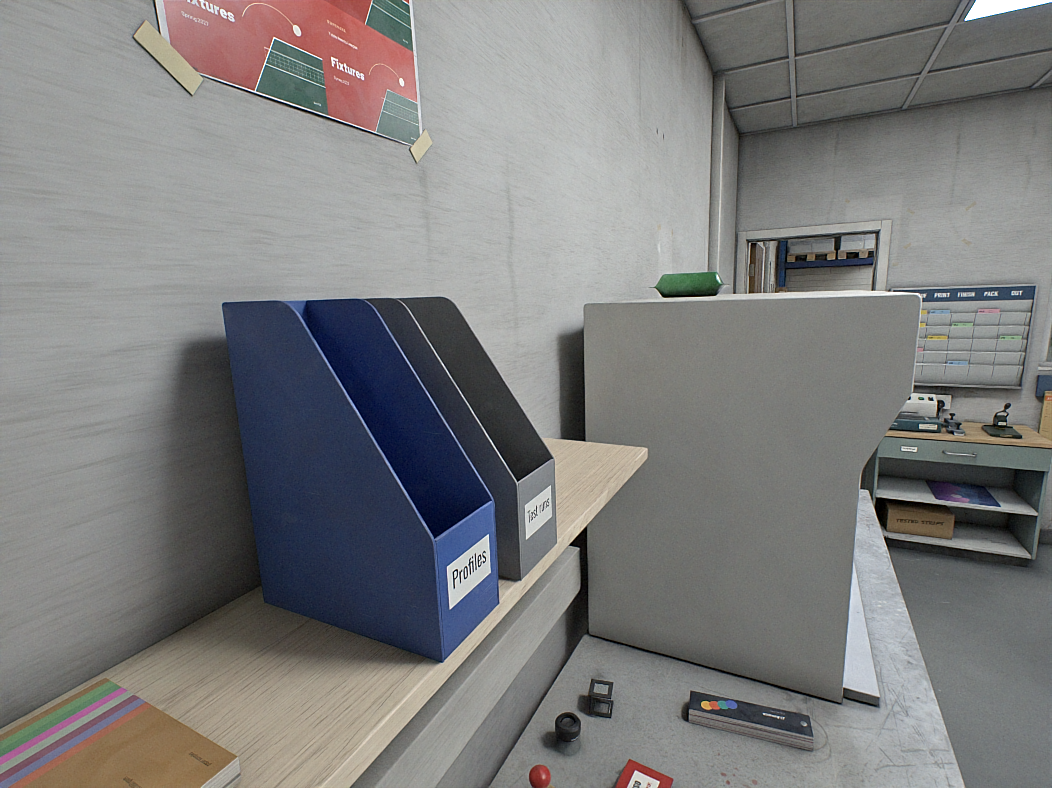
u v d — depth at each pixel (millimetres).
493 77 836
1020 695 2132
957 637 2488
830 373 888
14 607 351
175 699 366
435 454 464
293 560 450
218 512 471
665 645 1119
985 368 3266
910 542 3308
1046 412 3185
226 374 471
